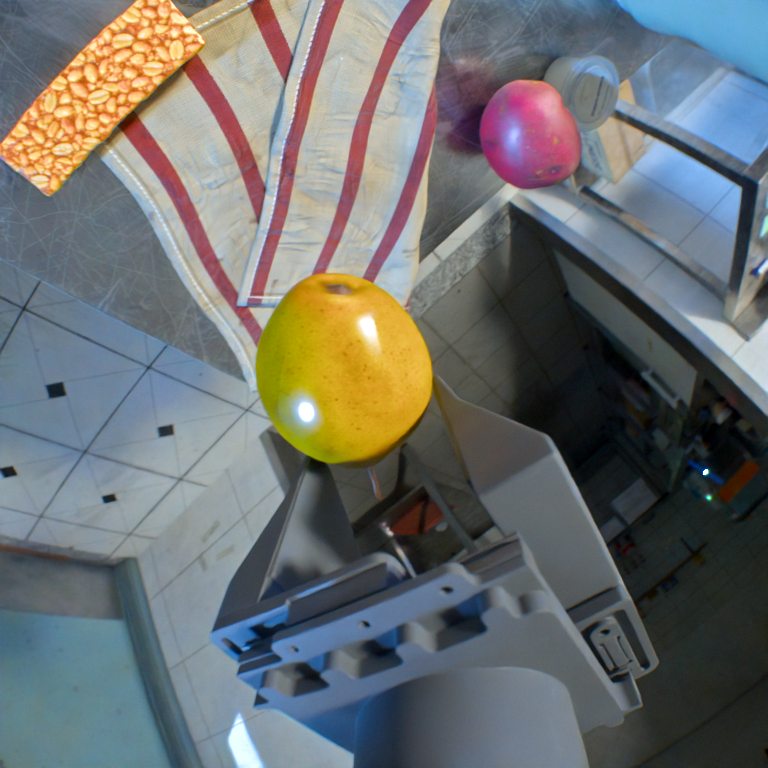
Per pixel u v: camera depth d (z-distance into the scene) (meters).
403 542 2.659
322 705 0.099
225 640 0.117
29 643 1.374
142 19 0.166
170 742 1.490
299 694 0.098
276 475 1.757
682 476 3.014
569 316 2.407
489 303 1.998
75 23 0.162
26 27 0.149
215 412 1.677
